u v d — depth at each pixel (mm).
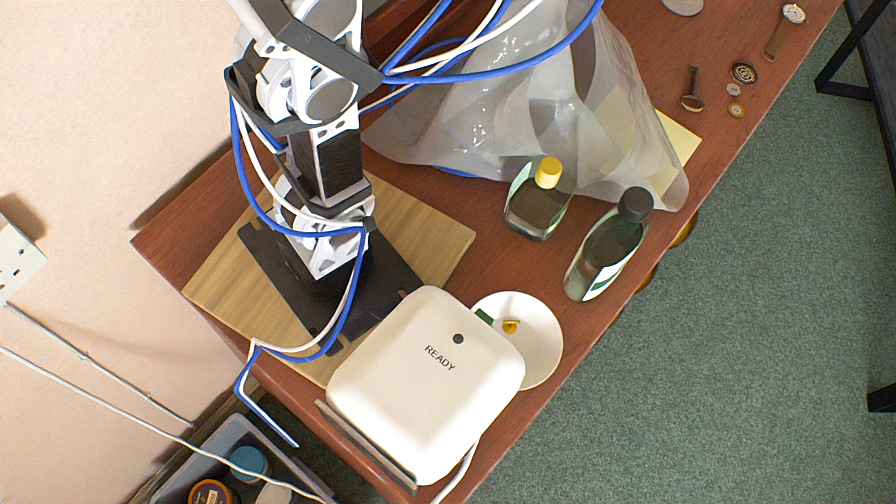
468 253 788
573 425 1557
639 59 914
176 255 777
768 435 1551
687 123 873
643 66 909
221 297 739
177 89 719
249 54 437
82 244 748
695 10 951
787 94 1978
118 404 1053
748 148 1889
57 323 795
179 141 779
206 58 725
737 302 1692
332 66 419
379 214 785
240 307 735
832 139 1916
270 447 1306
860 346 1648
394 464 431
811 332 1662
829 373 1617
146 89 679
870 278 1730
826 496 1488
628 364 1620
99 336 891
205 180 818
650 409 1576
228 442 1381
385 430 427
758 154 1882
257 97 449
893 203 1832
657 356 1630
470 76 448
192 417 1343
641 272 784
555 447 1536
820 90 1964
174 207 802
